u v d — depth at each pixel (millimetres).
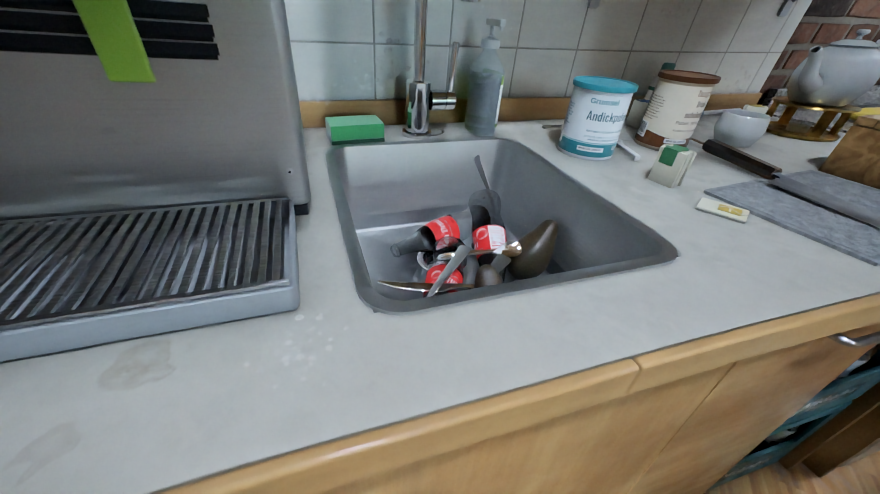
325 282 338
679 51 894
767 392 568
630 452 526
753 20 912
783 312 343
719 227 473
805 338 357
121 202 360
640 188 563
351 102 708
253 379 250
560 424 387
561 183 580
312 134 680
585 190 534
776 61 1011
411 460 243
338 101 700
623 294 350
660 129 707
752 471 1080
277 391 244
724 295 358
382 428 228
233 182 383
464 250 537
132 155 341
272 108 356
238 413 230
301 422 228
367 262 644
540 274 646
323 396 243
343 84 696
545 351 286
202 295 271
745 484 1067
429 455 248
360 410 236
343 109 710
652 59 882
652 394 423
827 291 374
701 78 643
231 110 346
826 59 786
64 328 248
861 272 406
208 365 257
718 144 683
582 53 816
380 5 644
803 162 709
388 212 723
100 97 311
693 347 299
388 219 732
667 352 293
